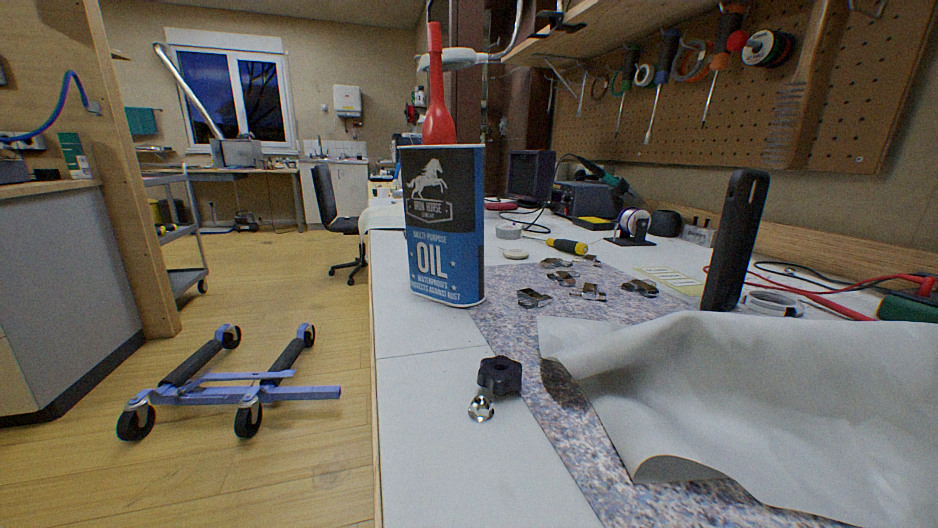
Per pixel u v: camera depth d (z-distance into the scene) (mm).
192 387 1326
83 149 1494
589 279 468
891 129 459
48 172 1462
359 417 1371
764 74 591
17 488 1033
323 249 3635
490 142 1782
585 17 753
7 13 1335
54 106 1462
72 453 1161
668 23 769
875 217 494
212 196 4435
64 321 1354
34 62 1402
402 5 3691
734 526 156
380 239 654
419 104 3864
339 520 985
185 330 1971
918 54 423
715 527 156
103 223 1592
